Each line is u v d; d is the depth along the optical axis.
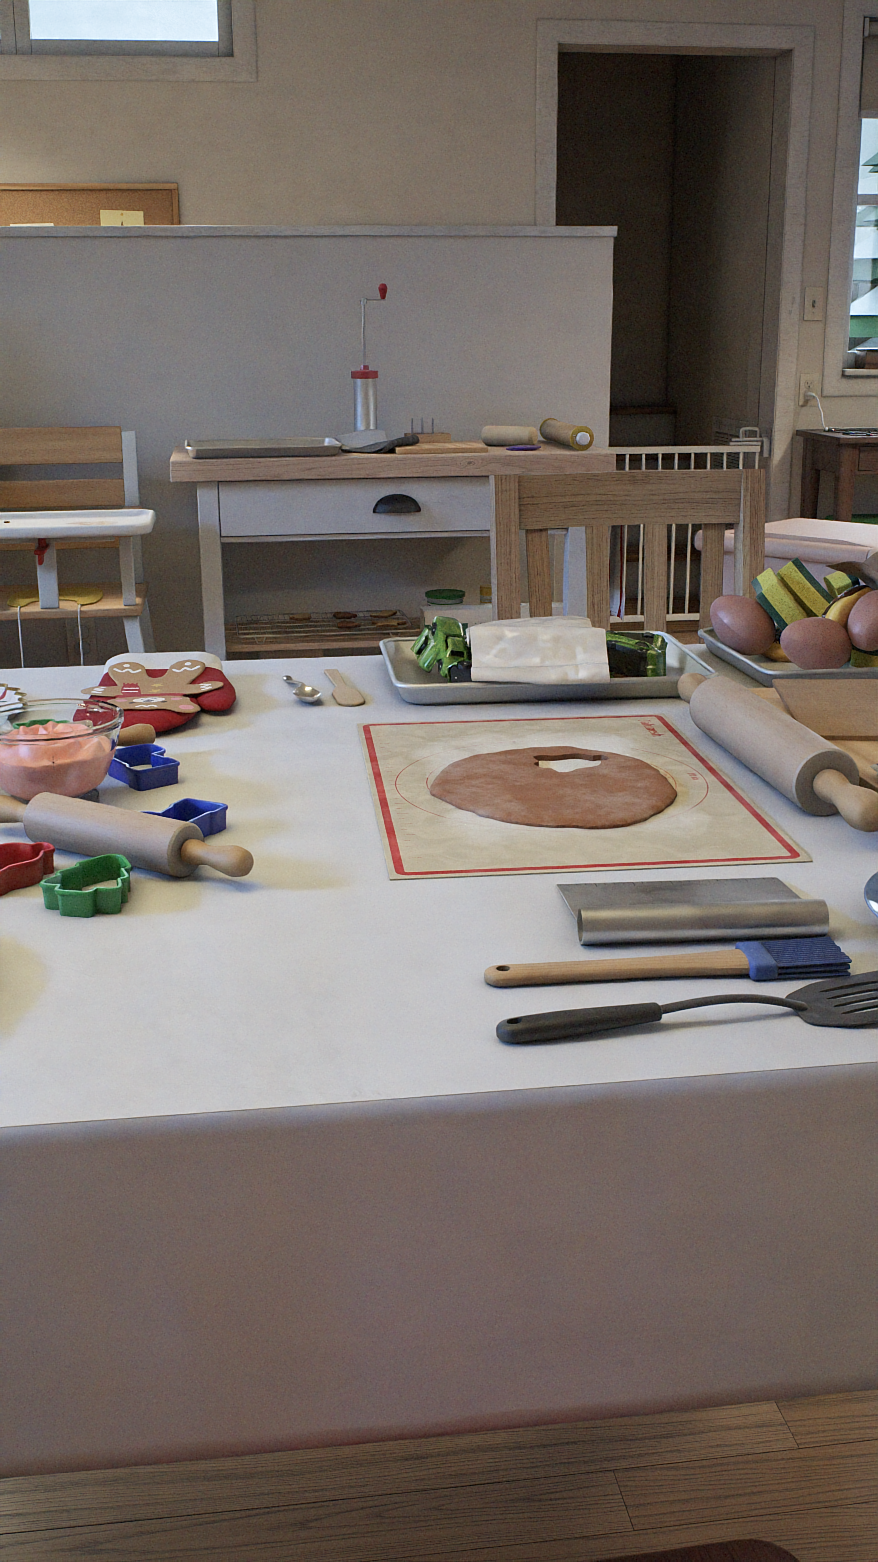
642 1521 1.458
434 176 5.051
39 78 4.791
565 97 6.724
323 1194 0.735
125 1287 0.736
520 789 1.187
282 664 1.670
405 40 4.917
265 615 3.560
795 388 5.424
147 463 3.545
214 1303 0.745
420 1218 0.747
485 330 3.567
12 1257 0.722
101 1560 1.414
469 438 3.634
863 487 5.570
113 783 1.235
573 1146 0.748
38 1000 0.835
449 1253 0.755
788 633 1.562
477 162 5.057
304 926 0.937
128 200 4.925
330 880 1.015
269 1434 0.771
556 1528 1.450
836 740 1.281
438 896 0.985
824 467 5.312
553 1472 1.523
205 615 3.230
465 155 5.045
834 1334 0.804
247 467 3.132
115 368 3.474
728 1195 0.770
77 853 1.070
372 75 4.933
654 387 7.152
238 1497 1.492
